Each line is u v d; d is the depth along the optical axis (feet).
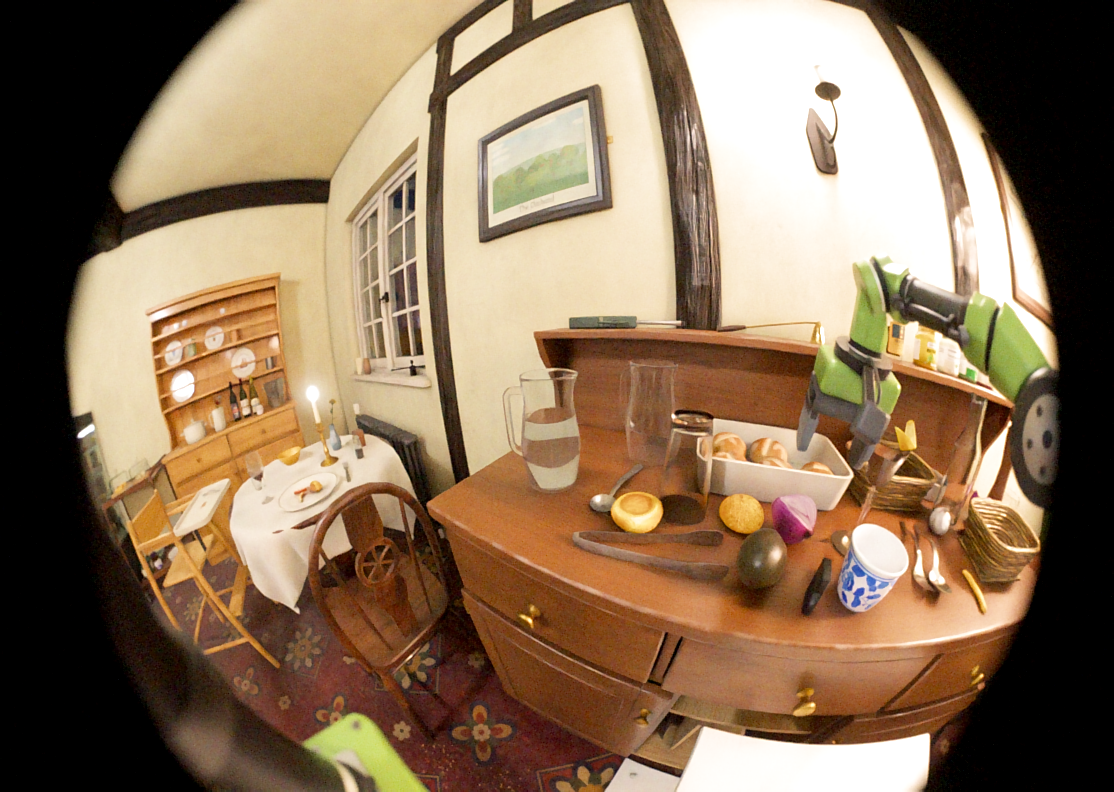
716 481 1.404
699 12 0.739
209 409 3.563
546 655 1.395
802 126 0.919
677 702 1.164
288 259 5.089
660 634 0.867
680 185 1.645
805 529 0.869
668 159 1.607
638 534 1.162
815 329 1.232
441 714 2.151
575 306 2.473
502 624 1.554
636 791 1.274
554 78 1.732
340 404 7.548
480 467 3.923
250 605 2.532
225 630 1.722
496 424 3.473
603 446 2.154
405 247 4.168
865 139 0.610
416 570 1.998
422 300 3.676
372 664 1.576
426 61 2.311
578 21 1.278
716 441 1.736
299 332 5.971
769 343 1.309
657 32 1.048
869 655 0.364
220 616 1.792
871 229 0.922
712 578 0.921
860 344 0.516
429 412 4.308
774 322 1.625
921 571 0.434
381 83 2.617
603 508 1.444
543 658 1.453
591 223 2.148
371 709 1.939
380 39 1.506
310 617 2.939
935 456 0.830
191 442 2.646
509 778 1.504
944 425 0.746
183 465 2.353
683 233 1.771
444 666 2.813
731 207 1.527
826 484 1.039
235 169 2.115
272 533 1.706
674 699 1.037
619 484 1.567
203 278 2.764
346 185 4.562
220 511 3.238
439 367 3.778
